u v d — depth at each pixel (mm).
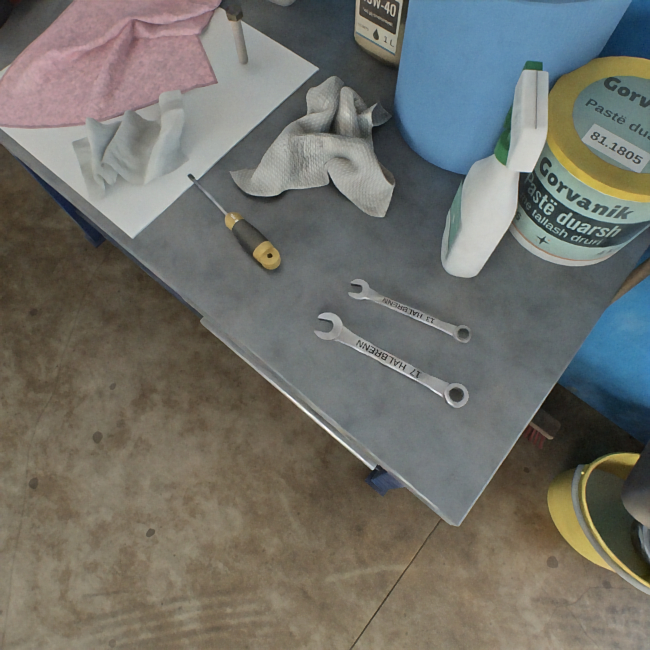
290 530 1338
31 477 1404
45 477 1403
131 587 1295
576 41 498
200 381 1498
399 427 571
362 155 653
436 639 1238
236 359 1521
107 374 1512
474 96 571
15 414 1472
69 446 1434
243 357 835
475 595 1272
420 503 1357
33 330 1571
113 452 1425
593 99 527
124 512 1364
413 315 615
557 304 623
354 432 570
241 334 617
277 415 1454
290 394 809
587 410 1441
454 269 617
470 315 620
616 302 1037
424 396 584
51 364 1528
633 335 1080
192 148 723
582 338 606
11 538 1346
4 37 821
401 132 720
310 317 624
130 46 794
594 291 629
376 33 740
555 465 1386
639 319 1029
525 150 420
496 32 493
